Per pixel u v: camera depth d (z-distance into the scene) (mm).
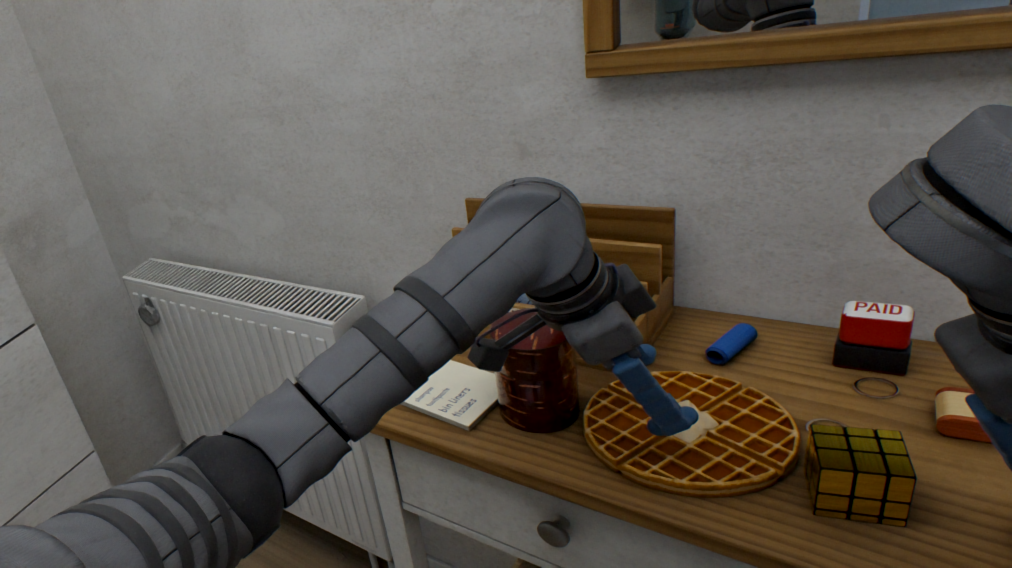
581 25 818
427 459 887
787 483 652
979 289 342
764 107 736
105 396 1998
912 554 568
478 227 575
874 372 724
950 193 343
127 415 2062
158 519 422
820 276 779
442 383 905
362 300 1258
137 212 1712
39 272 1795
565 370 756
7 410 1510
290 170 1272
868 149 695
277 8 1108
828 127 708
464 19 910
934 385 690
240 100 1270
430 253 1145
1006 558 545
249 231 1445
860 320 706
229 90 1276
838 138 707
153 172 1578
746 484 650
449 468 866
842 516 607
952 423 633
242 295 1473
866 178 708
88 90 1592
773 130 741
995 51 604
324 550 1759
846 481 590
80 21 1481
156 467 501
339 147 1165
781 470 653
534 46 866
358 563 1696
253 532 545
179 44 1306
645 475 689
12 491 1552
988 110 342
